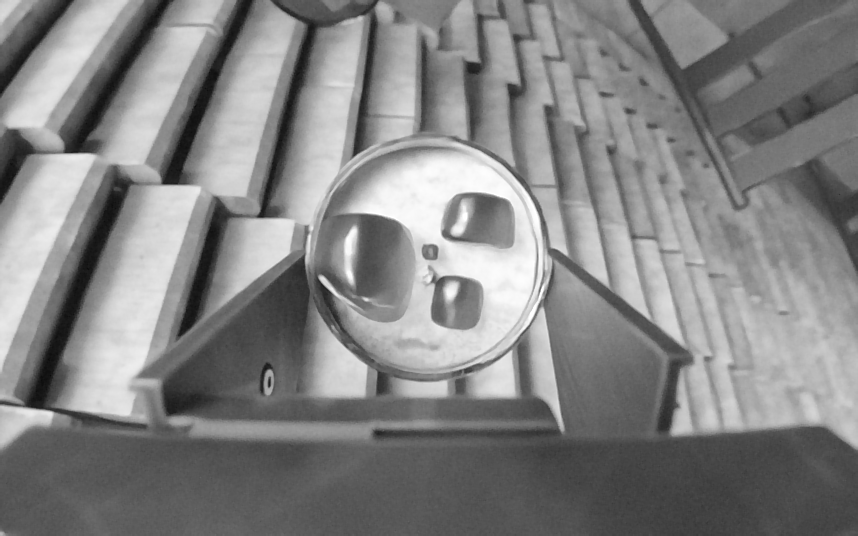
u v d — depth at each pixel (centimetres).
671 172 92.1
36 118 29.7
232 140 38.9
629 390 7.4
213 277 34.4
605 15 114.0
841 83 124.8
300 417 5.9
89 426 27.5
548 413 6.0
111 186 32.7
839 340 116.4
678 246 76.2
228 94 41.8
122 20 36.8
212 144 38.5
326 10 28.9
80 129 34.0
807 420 81.4
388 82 54.9
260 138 39.2
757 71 107.2
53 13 36.7
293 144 43.8
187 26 42.3
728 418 63.3
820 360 97.7
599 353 8.8
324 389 34.1
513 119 68.5
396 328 12.3
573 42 93.9
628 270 64.7
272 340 10.1
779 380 79.7
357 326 12.2
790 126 98.5
